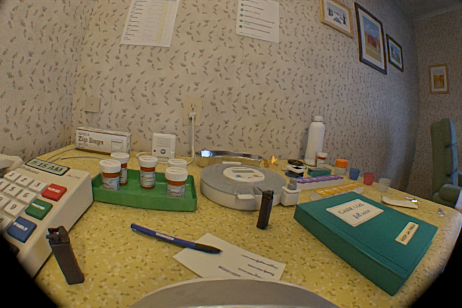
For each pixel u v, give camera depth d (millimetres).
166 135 588
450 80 969
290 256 190
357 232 189
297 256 189
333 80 901
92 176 325
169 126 670
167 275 138
